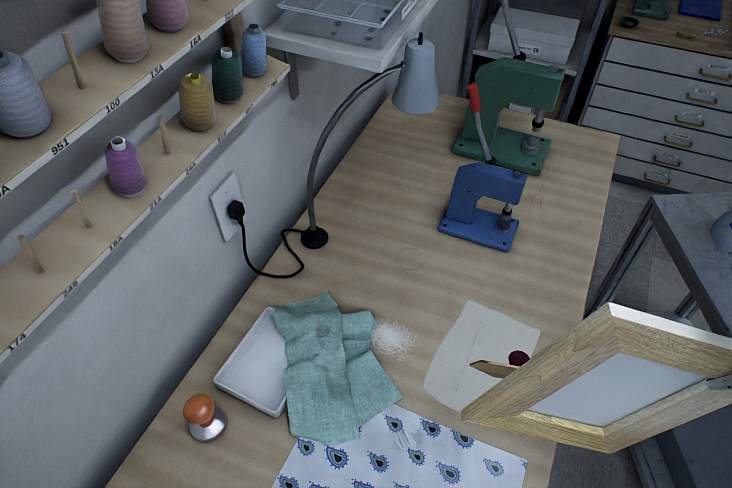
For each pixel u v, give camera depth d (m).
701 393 0.535
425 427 0.850
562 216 1.158
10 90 0.420
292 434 0.839
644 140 2.254
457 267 1.066
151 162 0.642
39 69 0.527
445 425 0.854
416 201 1.191
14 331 0.495
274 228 1.131
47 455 0.705
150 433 0.848
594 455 1.676
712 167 2.206
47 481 0.721
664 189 2.436
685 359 0.486
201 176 0.832
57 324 0.651
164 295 0.838
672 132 2.171
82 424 0.752
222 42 0.778
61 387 0.691
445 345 0.949
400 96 0.897
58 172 0.585
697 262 1.258
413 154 1.299
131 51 0.530
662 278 2.134
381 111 1.417
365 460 0.816
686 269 1.277
